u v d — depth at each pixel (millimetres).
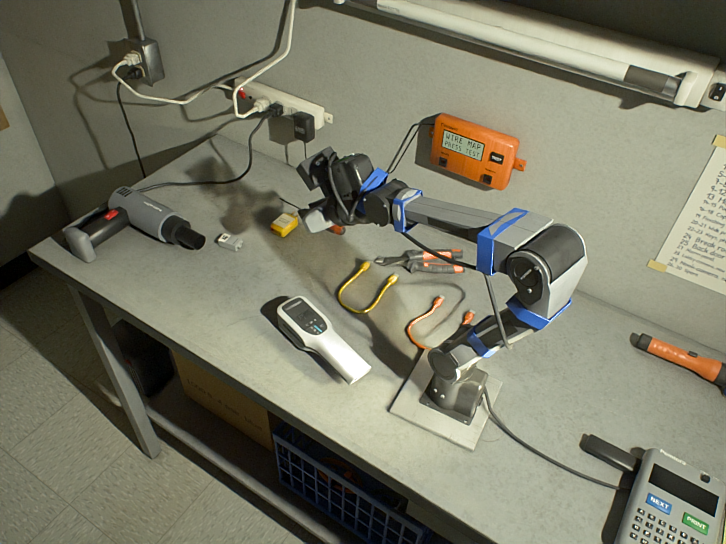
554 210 1166
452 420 998
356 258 1285
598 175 1071
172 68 1559
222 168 1499
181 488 1843
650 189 1033
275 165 1519
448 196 1295
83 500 1804
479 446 977
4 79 2060
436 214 798
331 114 1343
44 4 1708
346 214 930
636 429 1014
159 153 1837
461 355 880
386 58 1174
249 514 1795
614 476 951
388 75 1195
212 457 1687
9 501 1793
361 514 1584
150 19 1493
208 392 1706
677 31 870
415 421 994
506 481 936
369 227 1361
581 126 1034
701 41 861
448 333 1146
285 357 1088
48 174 2358
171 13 1438
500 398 1046
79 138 2064
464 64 1088
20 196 2295
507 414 1023
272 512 1803
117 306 1158
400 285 1233
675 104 930
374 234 1345
